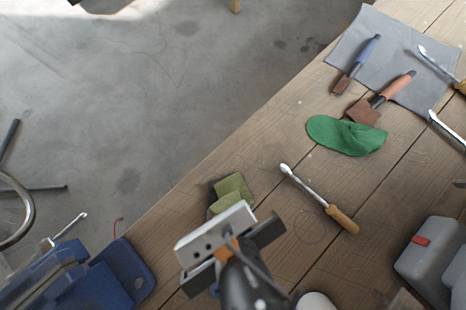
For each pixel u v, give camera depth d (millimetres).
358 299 352
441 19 517
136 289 343
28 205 1079
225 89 1462
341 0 1687
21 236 925
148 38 1581
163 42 1571
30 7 1662
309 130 432
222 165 414
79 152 1335
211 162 416
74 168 1307
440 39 500
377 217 388
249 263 150
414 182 406
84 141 1356
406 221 386
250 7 1666
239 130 435
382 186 404
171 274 362
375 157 420
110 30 1601
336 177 409
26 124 1387
